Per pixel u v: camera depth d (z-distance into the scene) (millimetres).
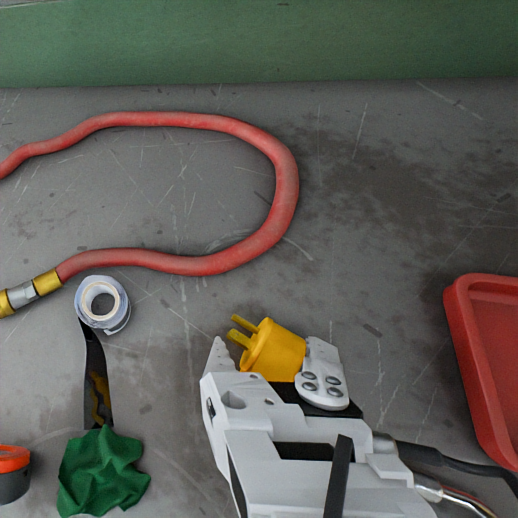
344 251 275
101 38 380
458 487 199
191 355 268
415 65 320
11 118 459
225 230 309
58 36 392
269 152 322
